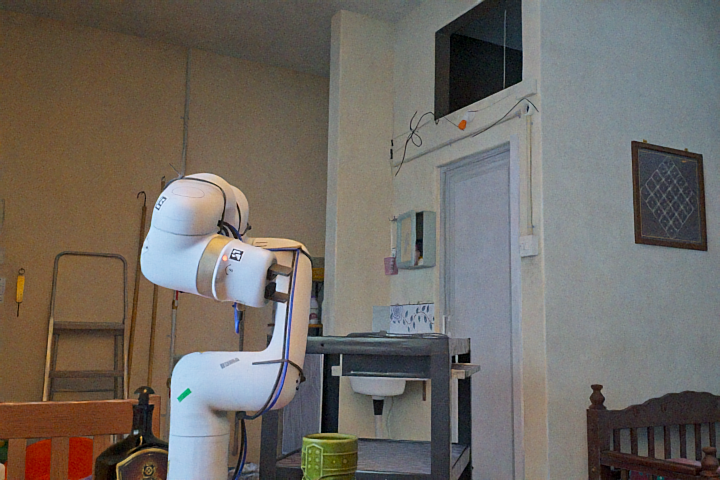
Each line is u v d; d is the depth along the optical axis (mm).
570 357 3170
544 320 3131
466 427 2726
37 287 4345
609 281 3345
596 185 3383
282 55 5092
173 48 4938
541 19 3341
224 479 992
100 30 4714
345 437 1046
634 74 3608
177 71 4931
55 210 4447
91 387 4422
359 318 4158
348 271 4160
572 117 3361
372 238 4267
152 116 4809
